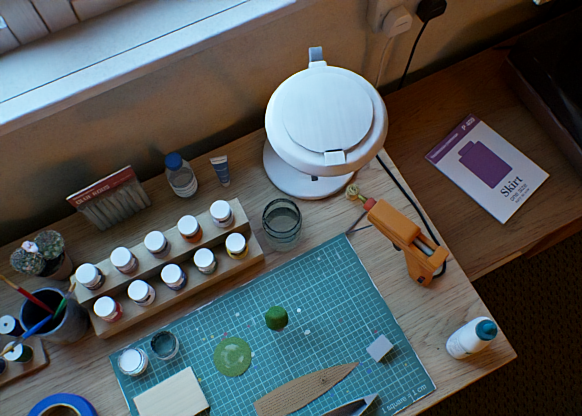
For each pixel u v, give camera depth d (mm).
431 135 1192
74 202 882
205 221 922
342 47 1058
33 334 830
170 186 1024
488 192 1134
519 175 1147
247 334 918
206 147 1133
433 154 1168
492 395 1577
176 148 1082
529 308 1668
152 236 869
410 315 929
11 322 880
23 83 776
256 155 1045
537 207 1127
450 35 1224
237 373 892
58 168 956
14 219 1023
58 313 856
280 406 873
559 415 1555
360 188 1017
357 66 1146
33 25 781
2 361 887
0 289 955
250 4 823
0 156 859
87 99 843
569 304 1671
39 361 897
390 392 881
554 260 1723
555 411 1559
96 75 779
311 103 674
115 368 900
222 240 937
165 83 899
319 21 954
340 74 695
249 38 903
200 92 965
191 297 945
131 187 922
